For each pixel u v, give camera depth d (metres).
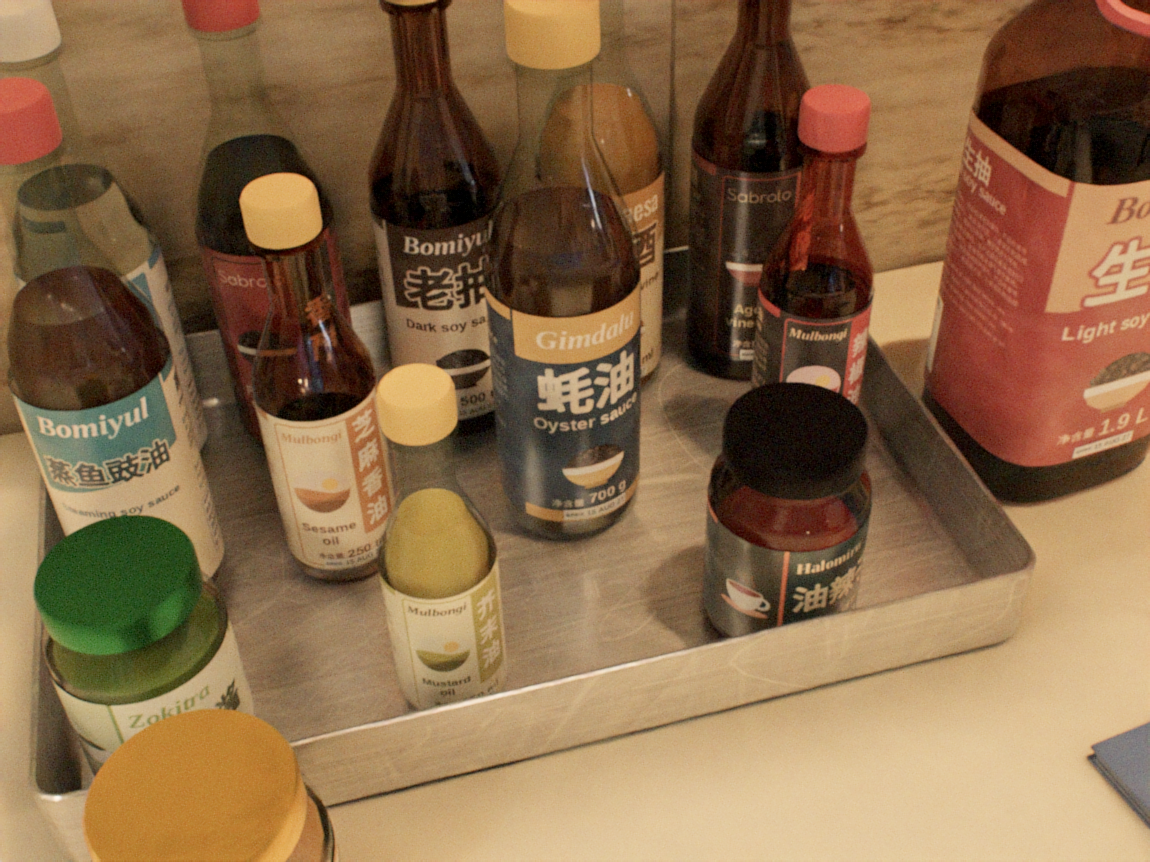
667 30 0.730
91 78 0.663
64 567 0.527
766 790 0.575
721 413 0.763
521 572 0.673
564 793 0.577
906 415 0.708
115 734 0.535
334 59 0.690
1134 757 0.572
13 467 0.750
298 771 0.440
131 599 0.513
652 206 0.698
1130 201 0.583
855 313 0.652
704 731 0.600
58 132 0.516
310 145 0.716
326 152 0.721
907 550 0.677
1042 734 0.593
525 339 0.607
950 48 0.785
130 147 0.691
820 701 0.611
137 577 0.521
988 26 0.783
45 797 0.524
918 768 0.582
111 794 0.434
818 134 0.602
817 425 0.576
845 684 0.618
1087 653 0.627
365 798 0.578
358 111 0.712
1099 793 0.570
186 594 0.521
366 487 0.637
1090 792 0.570
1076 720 0.599
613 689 0.573
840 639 0.594
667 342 0.816
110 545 0.535
